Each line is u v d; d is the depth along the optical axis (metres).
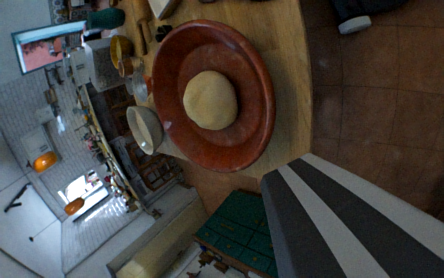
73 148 2.501
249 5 0.243
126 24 0.494
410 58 0.420
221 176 2.076
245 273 1.091
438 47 0.269
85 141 2.724
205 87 0.335
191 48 0.352
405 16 0.325
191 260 1.469
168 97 0.469
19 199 1.054
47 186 1.984
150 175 2.648
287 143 0.360
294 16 0.212
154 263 2.019
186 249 2.745
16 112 1.288
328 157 1.087
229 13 0.275
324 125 1.002
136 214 2.320
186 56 0.383
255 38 0.279
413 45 0.372
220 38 0.273
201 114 0.359
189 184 2.848
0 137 1.007
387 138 0.722
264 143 0.293
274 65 0.288
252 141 0.366
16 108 1.277
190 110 0.384
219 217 1.533
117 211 2.433
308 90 0.273
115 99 1.983
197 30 0.267
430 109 0.433
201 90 0.339
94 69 1.042
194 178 2.590
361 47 0.604
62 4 1.426
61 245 1.549
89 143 2.692
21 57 1.179
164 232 2.184
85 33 1.935
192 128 0.516
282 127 0.348
